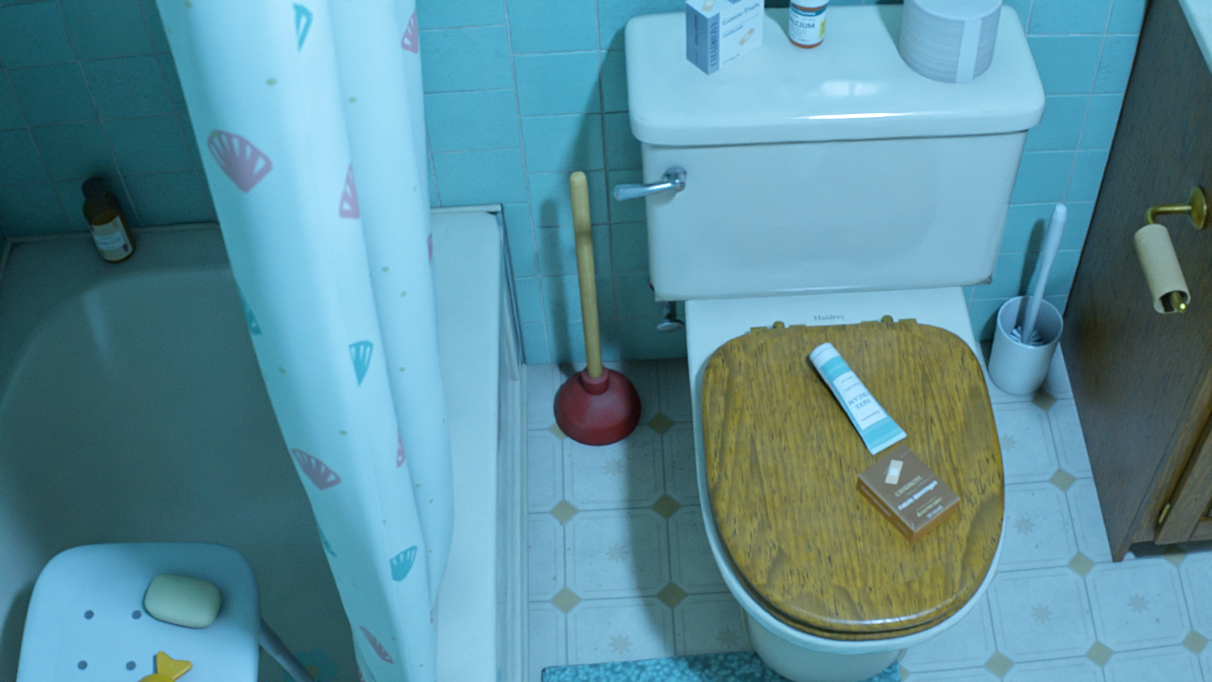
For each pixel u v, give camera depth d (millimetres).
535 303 2303
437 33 1872
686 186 1804
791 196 1823
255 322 994
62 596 1632
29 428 1986
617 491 2274
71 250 2111
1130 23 1888
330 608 2077
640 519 2241
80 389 2070
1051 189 2140
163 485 2141
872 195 1826
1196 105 1726
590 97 1970
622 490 2274
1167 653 2051
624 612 2143
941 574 1667
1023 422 2321
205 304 2089
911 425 1794
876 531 1706
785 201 1830
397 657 1325
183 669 1551
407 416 1383
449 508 1560
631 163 2071
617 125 2013
